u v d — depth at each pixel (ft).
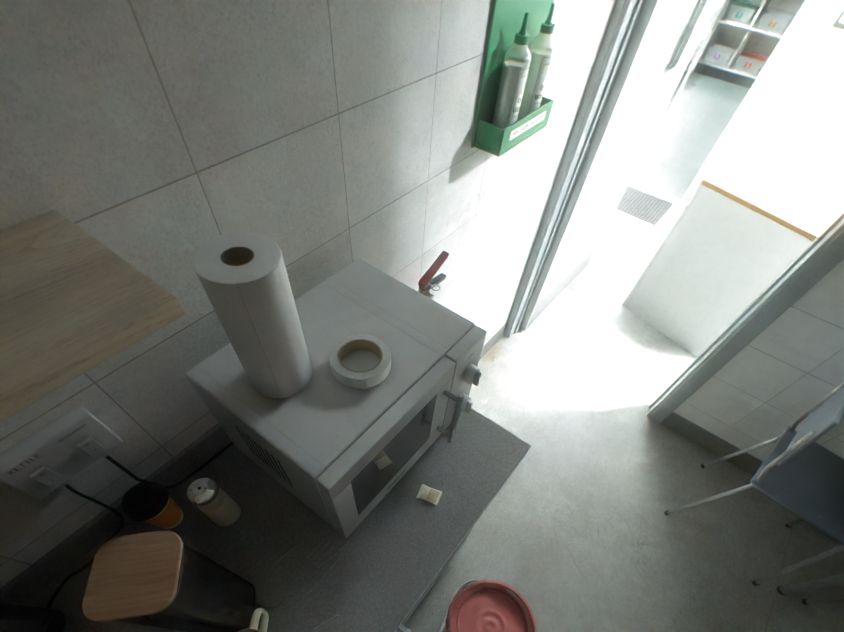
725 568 5.739
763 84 8.727
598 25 3.930
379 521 2.705
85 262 1.318
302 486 2.241
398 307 2.519
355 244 2.905
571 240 6.805
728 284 6.873
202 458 2.827
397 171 2.821
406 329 2.420
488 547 5.686
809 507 4.641
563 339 7.994
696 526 6.052
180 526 2.605
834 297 4.444
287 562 2.528
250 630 2.126
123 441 2.279
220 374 2.155
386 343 2.350
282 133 1.997
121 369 2.026
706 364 5.811
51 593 2.353
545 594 5.397
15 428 1.787
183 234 1.891
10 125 1.271
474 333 2.448
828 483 4.827
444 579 5.418
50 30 1.226
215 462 2.859
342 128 2.259
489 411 6.945
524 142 4.084
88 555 2.476
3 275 1.262
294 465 1.965
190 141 1.696
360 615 2.393
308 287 2.770
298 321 1.858
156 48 1.443
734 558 5.825
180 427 2.562
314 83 1.982
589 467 6.479
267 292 1.554
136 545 1.531
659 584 5.561
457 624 4.401
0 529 1.996
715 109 14.913
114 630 2.273
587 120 4.737
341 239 2.760
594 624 5.236
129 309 1.219
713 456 6.740
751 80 16.151
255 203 2.095
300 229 2.428
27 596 2.299
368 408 2.098
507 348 7.767
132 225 1.701
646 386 7.473
